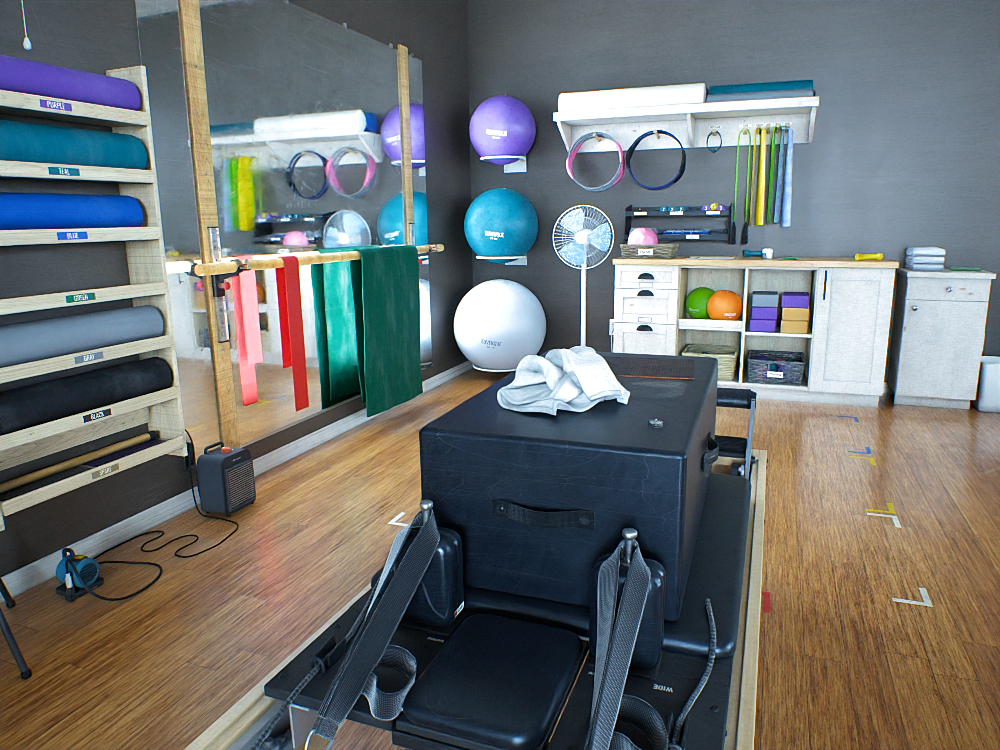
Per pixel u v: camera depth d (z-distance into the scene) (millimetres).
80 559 2113
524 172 4985
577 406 1204
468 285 5228
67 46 2167
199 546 2442
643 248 4353
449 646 991
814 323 4109
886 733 1500
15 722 1561
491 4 4819
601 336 5034
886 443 3456
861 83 4137
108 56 2306
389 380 3867
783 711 1579
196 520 2660
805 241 4429
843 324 4042
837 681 1678
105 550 2410
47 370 2007
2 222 1889
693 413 1177
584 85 4713
